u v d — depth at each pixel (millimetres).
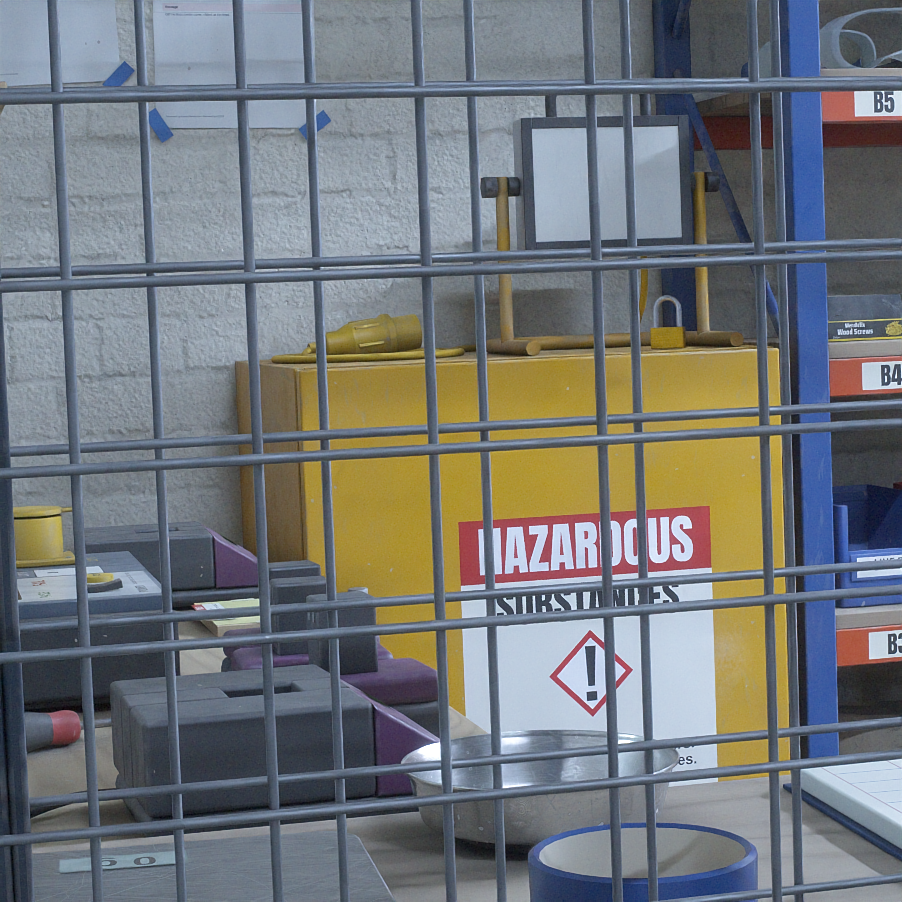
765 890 687
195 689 1322
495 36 2881
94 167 2761
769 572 630
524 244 2573
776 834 635
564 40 2905
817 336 2520
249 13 2797
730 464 2502
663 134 2601
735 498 2506
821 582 2539
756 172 622
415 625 601
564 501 2455
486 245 2894
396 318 2647
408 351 2714
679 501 2489
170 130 2777
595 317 613
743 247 672
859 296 2607
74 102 571
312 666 1389
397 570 2412
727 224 2977
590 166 610
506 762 662
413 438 2408
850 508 2840
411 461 2408
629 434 614
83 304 2768
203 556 2224
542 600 2455
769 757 635
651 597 2487
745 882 731
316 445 2381
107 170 2766
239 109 584
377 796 1265
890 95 2529
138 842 1182
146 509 2803
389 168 2856
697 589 2500
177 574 2220
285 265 637
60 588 1735
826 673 2547
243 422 2770
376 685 1459
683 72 2902
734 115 2920
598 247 611
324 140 2833
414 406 2406
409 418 2405
